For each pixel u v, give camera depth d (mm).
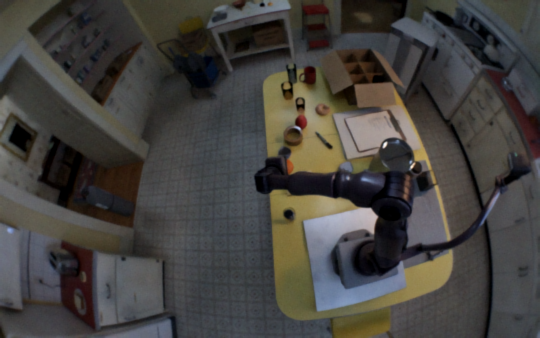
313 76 1148
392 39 1259
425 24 1341
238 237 1637
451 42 1063
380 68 983
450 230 1198
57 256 685
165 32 2402
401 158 704
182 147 2218
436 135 1597
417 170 729
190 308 1415
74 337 428
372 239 596
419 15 1877
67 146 2558
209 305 1407
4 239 331
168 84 2936
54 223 933
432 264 619
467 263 1001
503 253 683
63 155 2468
